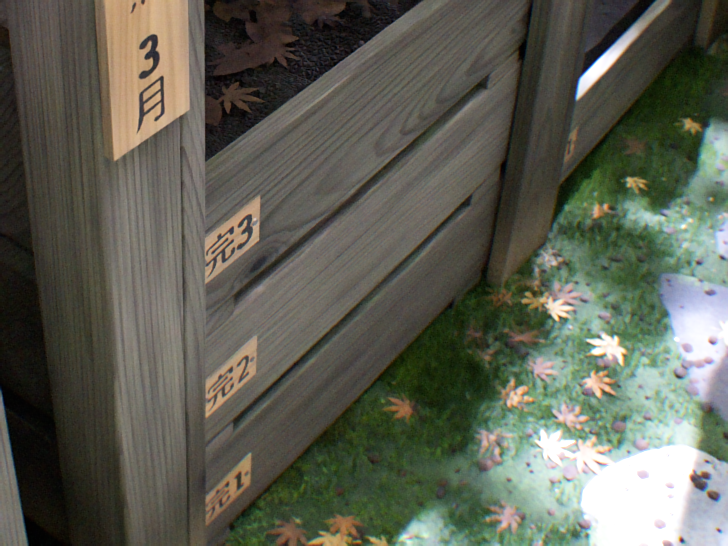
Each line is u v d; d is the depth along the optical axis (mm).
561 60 1270
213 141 1028
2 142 829
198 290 857
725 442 1198
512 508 1147
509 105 1272
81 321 812
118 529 922
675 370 1281
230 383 1006
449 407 1250
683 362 1291
